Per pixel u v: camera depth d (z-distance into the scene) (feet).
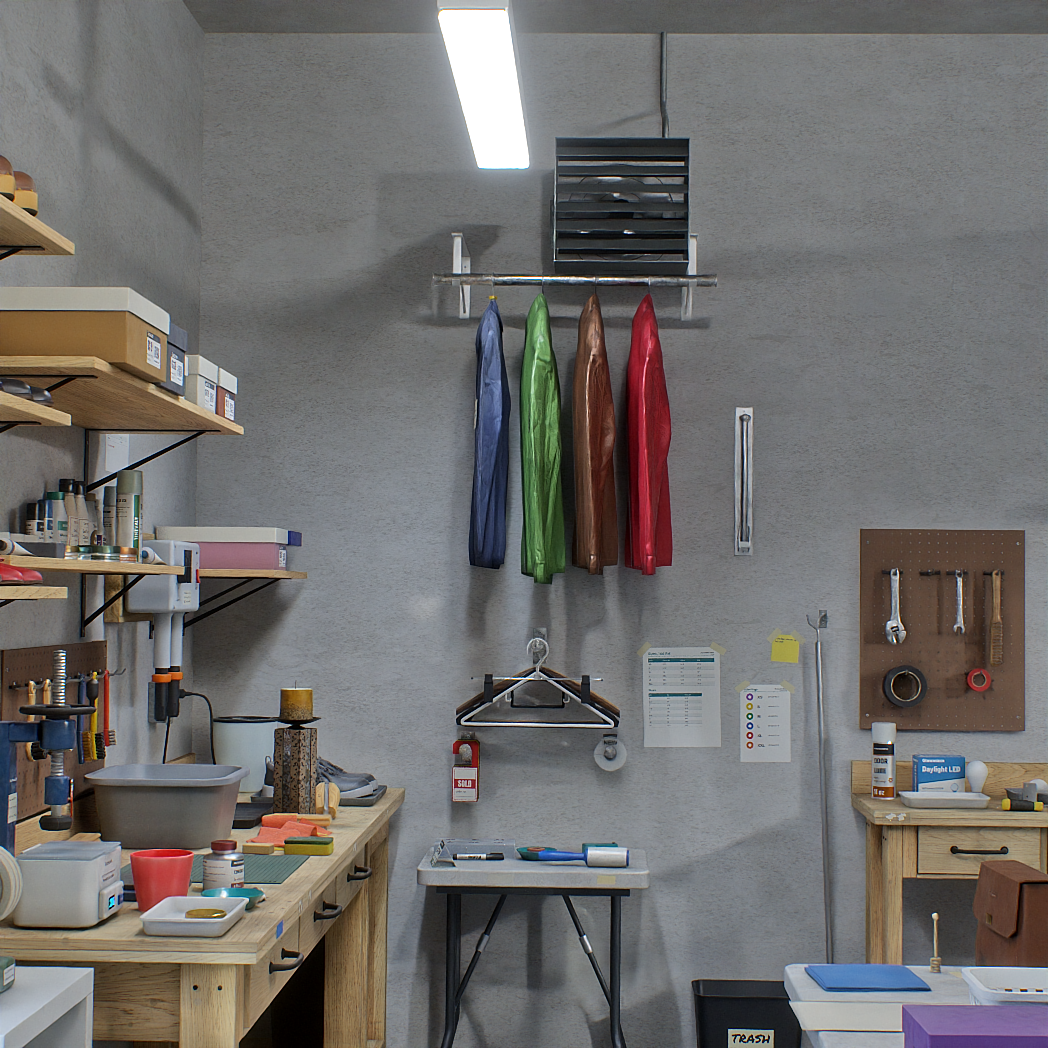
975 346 17.608
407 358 17.778
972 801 16.181
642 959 17.466
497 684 17.230
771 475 17.619
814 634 17.542
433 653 17.651
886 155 17.712
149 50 15.762
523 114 14.122
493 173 17.827
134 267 15.318
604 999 17.462
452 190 17.833
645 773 17.539
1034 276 17.618
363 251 17.836
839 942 17.414
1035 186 17.653
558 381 17.145
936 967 11.788
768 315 17.684
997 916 11.285
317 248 17.851
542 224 17.791
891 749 16.928
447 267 17.803
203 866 11.391
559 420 15.938
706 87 17.795
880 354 17.634
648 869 16.112
